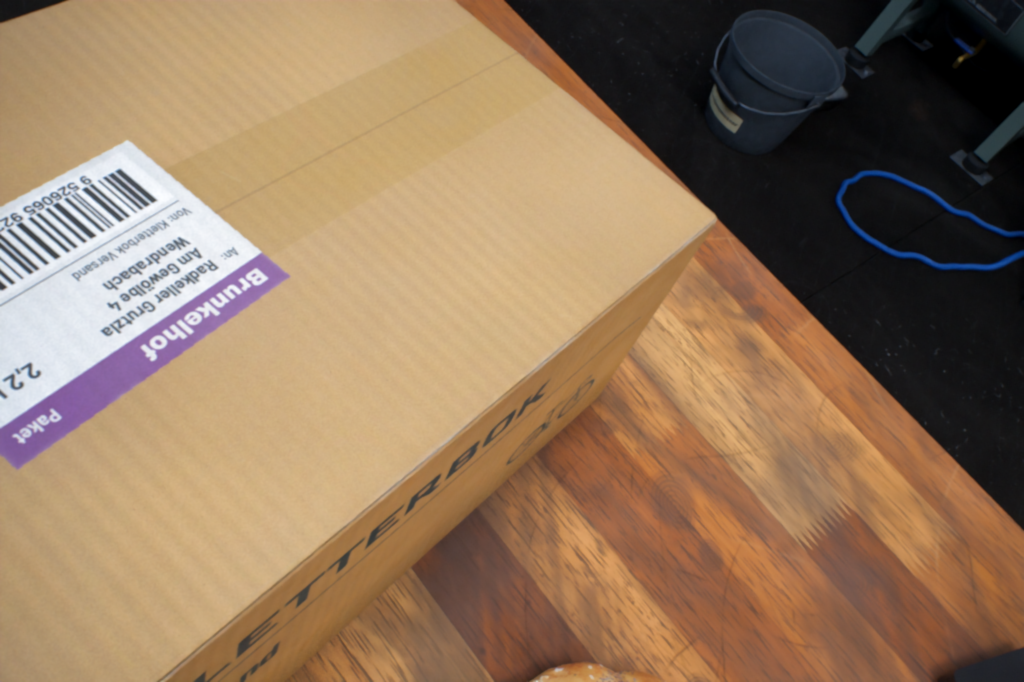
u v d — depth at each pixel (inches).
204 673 10.83
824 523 19.67
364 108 14.77
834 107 86.19
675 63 83.47
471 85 15.72
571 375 15.46
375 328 12.60
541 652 16.59
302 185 13.60
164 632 9.85
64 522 10.19
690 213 15.43
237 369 11.73
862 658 18.19
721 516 19.10
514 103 15.76
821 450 20.70
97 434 10.81
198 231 12.69
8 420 10.63
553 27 81.66
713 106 78.40
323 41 15.35
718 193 75.60
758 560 18.77
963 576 19.87
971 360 72.79
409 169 14.32
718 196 75.40
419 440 11.86
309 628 13.57
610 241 14.61
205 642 9.94
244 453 11.16
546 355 13.12
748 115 75.74
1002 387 72.07
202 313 12.03
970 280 77.95
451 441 12.05
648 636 17.28
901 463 21.10
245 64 14.61
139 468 10.73
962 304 76.06
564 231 14.47
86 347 11.36
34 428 10.66
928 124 88.68
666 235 15.01
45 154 12.72
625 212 15.04
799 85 79.81
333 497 11.15
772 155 80.04
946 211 82.16
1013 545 20.67
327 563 11.62
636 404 20.06
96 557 10.08
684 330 21.55
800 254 74.24
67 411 10.87
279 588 10.55
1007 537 20.75
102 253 12.12
